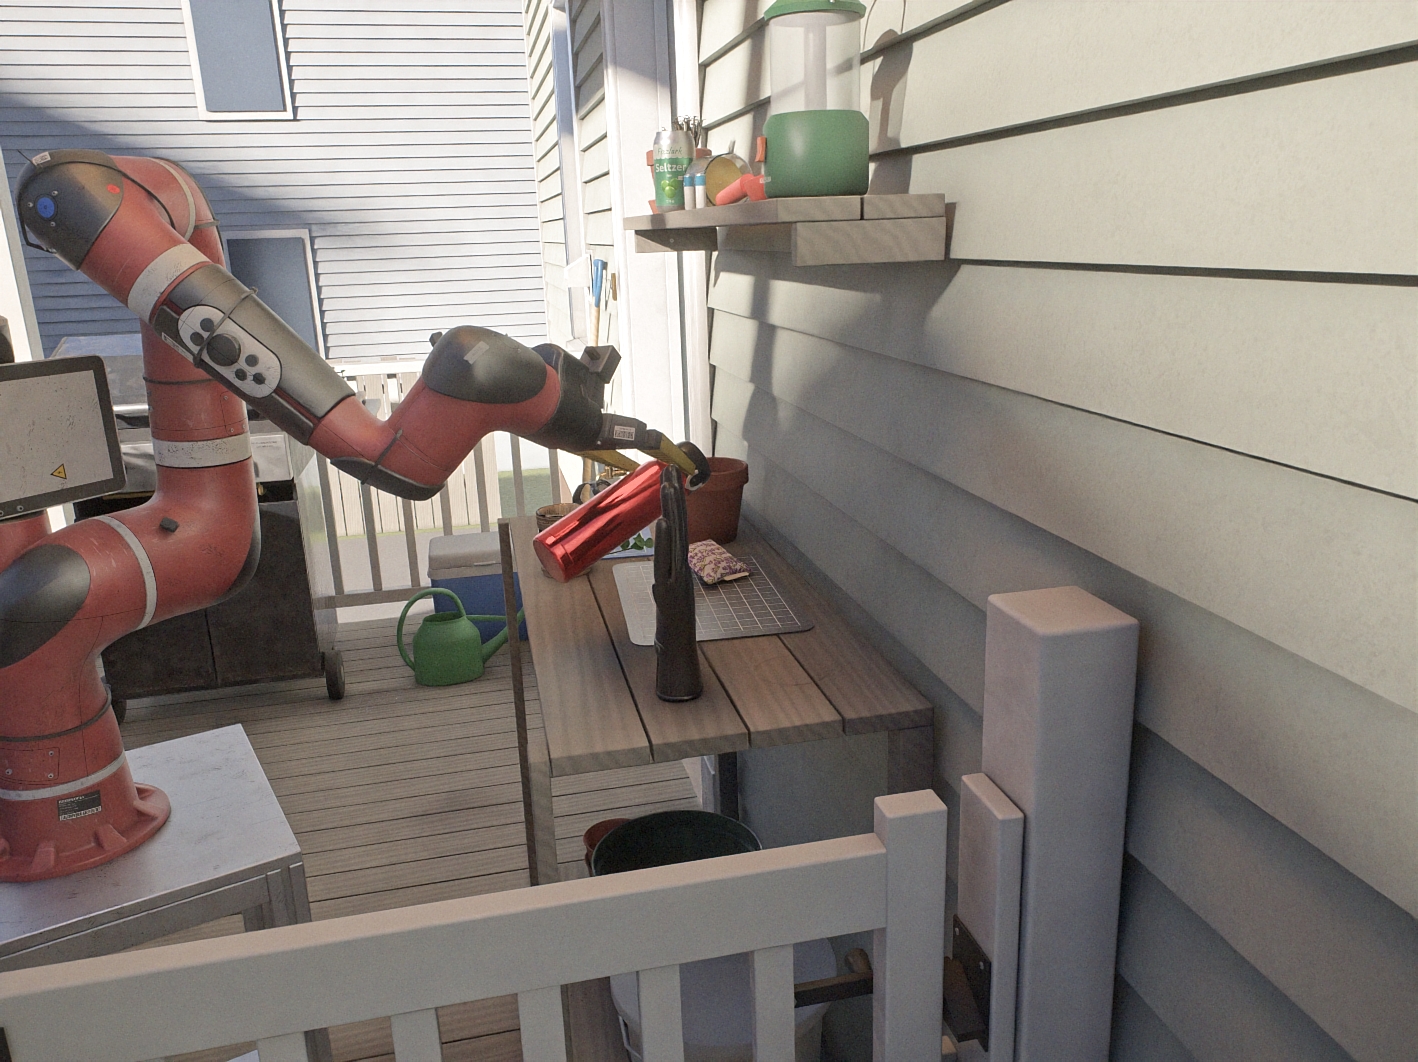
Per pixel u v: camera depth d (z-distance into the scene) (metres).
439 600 3.665
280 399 1.070
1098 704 0.799
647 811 2.631
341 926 0.766
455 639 3.388
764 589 1.560
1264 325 0.662
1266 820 0.706
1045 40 0.868
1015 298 0.958
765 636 1.389
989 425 1.025
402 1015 0.782
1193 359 0.723
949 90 1.035
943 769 1.186
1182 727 0.763
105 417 1.265
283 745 3.051
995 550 1.034
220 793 1.388
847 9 1.056
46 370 1.201
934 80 1.070
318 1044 1.315
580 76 3.796
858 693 1.210
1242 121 0.668
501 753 2.954
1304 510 0.645
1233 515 0.702
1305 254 0.611
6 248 3.386
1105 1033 0.883
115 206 1.043
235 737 1.544
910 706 1.173
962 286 1.060
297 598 3.168
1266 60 0.626
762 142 1.109
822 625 1.420
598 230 3.746
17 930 1.125
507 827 2.583
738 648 1.352
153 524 1.231
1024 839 0.830
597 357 1.237
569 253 4.747
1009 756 0.842
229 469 1.290
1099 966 0.863
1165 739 0.780
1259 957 0.705
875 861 0.835
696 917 0.812
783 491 1.750
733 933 0.823
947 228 1.060
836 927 0.843
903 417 1.220
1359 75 0.583
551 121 5.129
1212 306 0.709
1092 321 0.840
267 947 0.746
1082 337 0.852
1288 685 0.672
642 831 1.900
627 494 1.322
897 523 1.260
